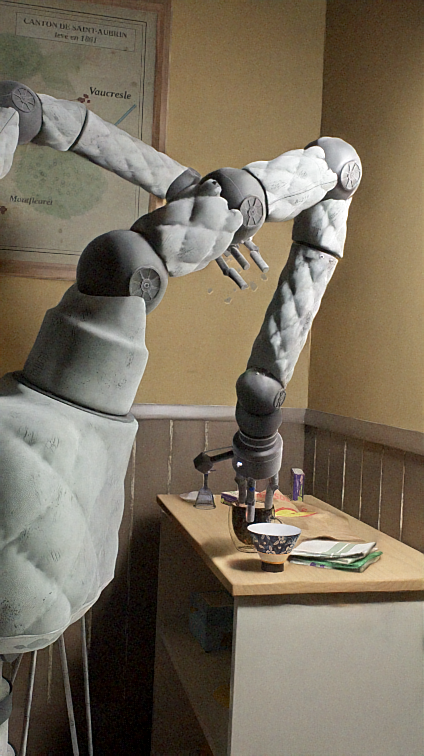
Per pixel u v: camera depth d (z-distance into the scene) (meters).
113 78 1.949
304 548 1.350
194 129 2.010
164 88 1.962
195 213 0.978
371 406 1.714
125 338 0.934
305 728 1.225
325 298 2.012
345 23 1.952
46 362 0.926
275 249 2.073
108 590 1.987
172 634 1.832
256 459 1.225
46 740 1.957
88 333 0.913
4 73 1.886
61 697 1.967
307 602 1.219
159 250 0.949
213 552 1.362
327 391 1.973
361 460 1.732
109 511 0.975
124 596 1.997
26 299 1.924
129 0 1.936
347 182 1.110
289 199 1.058
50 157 1.919
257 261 1.324
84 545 0.891
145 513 2.003
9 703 0.981
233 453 1.254
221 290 2.042
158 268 0.948
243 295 2.056
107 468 0.936
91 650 1.982
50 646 1.959
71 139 1.275
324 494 1.940
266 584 1.193
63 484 0.840
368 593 1.243
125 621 2.001
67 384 0.917
